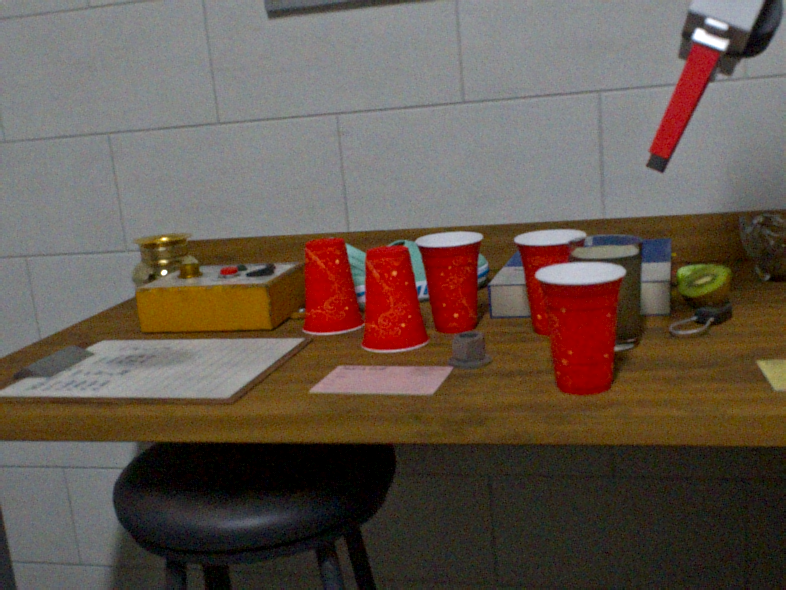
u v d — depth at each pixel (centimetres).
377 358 100.1
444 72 138.9
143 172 154.5
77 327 128.2
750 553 145.4
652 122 133.6
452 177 142.4
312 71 143.6
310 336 112.0
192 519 97.3
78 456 171.3
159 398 91.9
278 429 86.0
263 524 96.4
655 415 77.2
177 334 119.0
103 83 152.4
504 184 140.8
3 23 154.1
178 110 150.4
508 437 80.8
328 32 141.6
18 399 95.9
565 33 133.5
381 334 102.1
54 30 152.2
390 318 101.6
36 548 178.8
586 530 151.0
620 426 78.1
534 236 105.9
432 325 112.0
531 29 134.5
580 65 134.1
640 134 134.4
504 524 154.2
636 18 130.8
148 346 112.2
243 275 121.6
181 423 88.3
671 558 148.7
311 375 96.1
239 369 98.9
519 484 151.9
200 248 152.1
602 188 137.5
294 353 104.1
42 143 157.7
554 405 80.9
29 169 159.5
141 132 152.9
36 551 179.0
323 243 111.5
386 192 145.5
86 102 153.9
